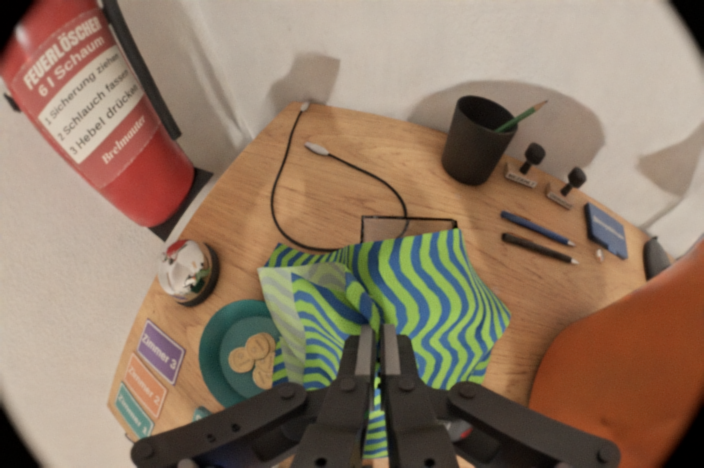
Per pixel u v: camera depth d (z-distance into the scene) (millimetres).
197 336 212
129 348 197
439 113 340
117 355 313
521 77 220
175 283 200
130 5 133
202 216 290
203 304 231
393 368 71
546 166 311
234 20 283
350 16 245
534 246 234
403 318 149
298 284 143
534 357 180
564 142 256
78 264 223
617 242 215
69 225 197
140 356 193
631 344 65
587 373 95
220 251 263
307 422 54
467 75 261
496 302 177
